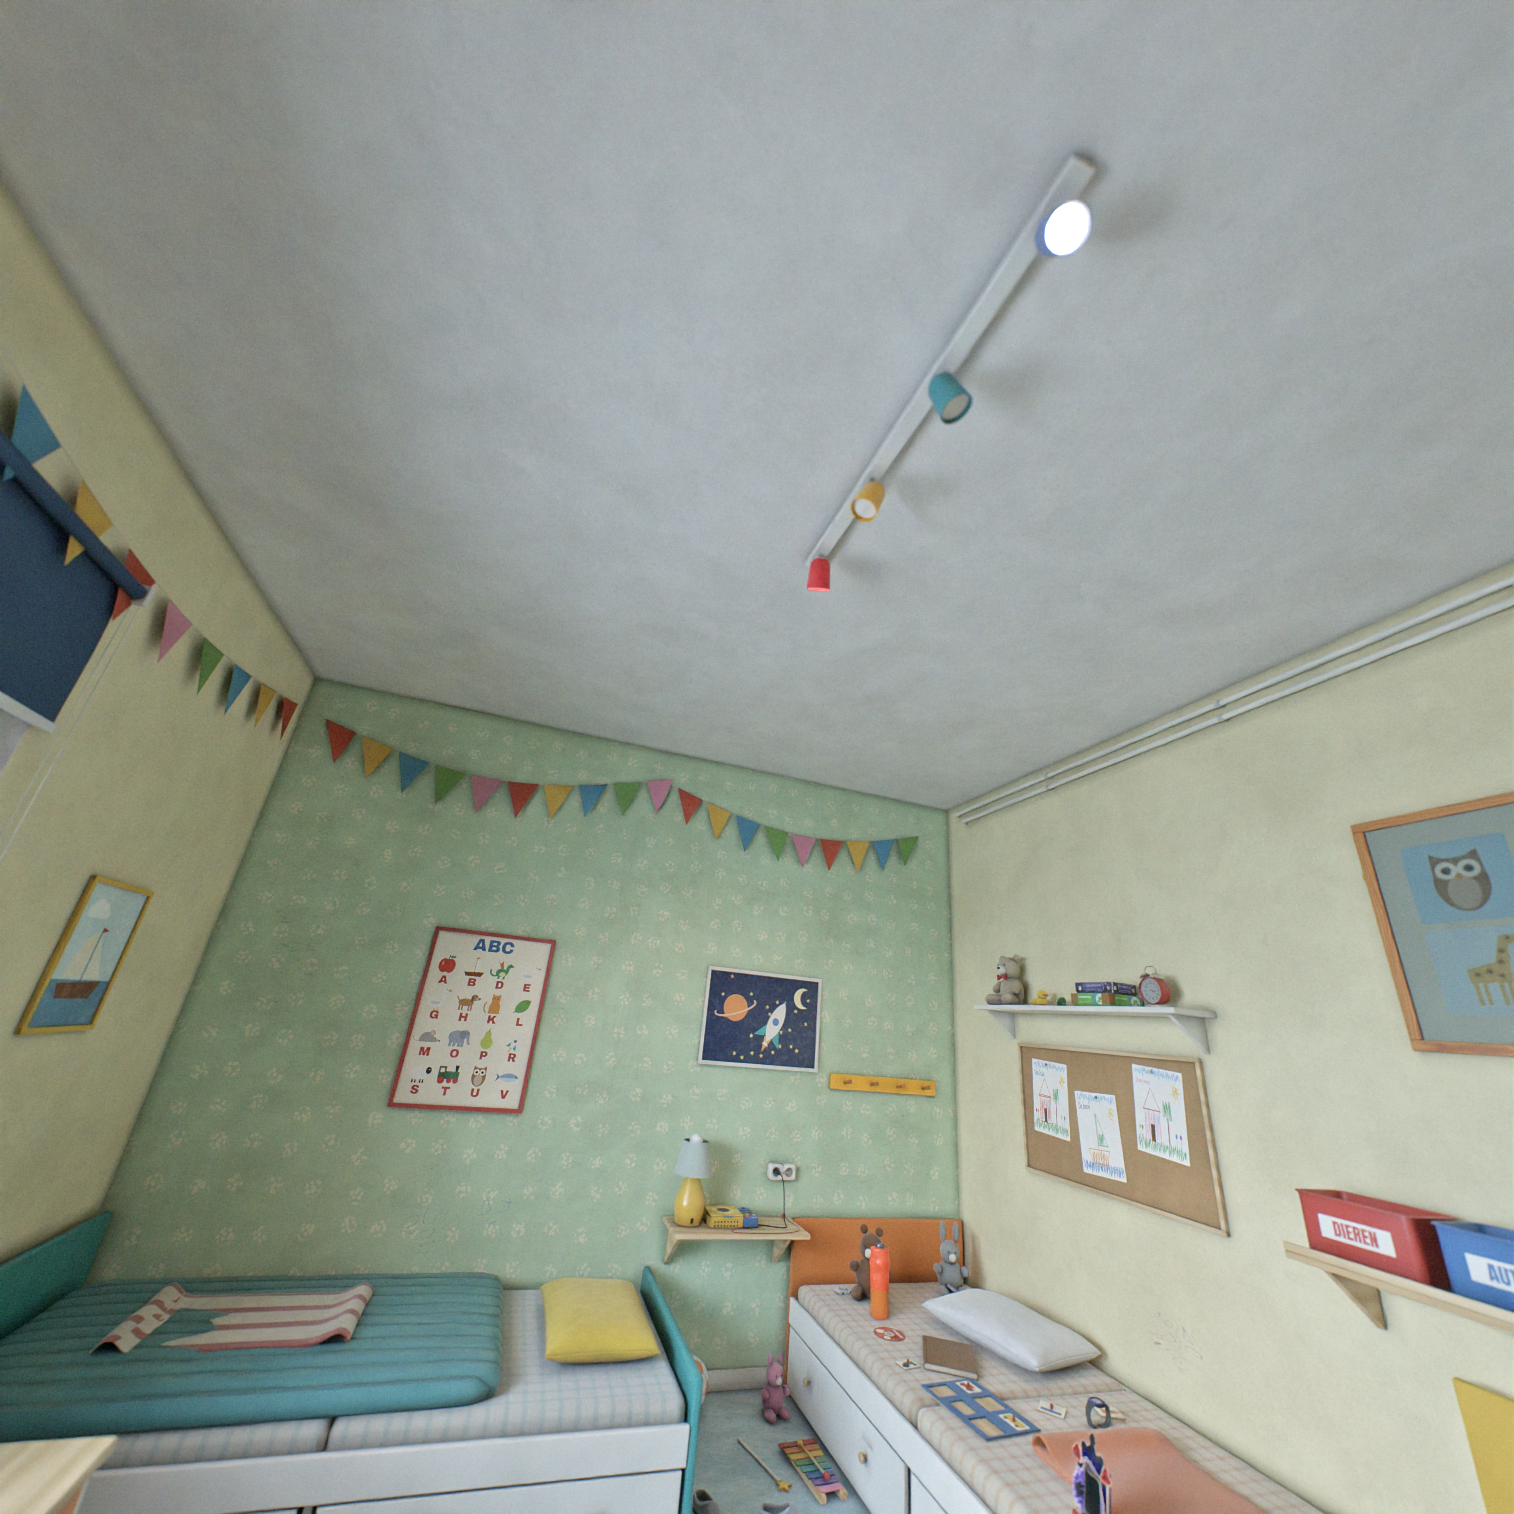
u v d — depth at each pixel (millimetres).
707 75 997
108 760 1839
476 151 1114
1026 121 1013
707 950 3285
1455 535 1693
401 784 3047
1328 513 1664
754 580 2127
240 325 1453
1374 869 1901
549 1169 2750
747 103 1023
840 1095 3258
